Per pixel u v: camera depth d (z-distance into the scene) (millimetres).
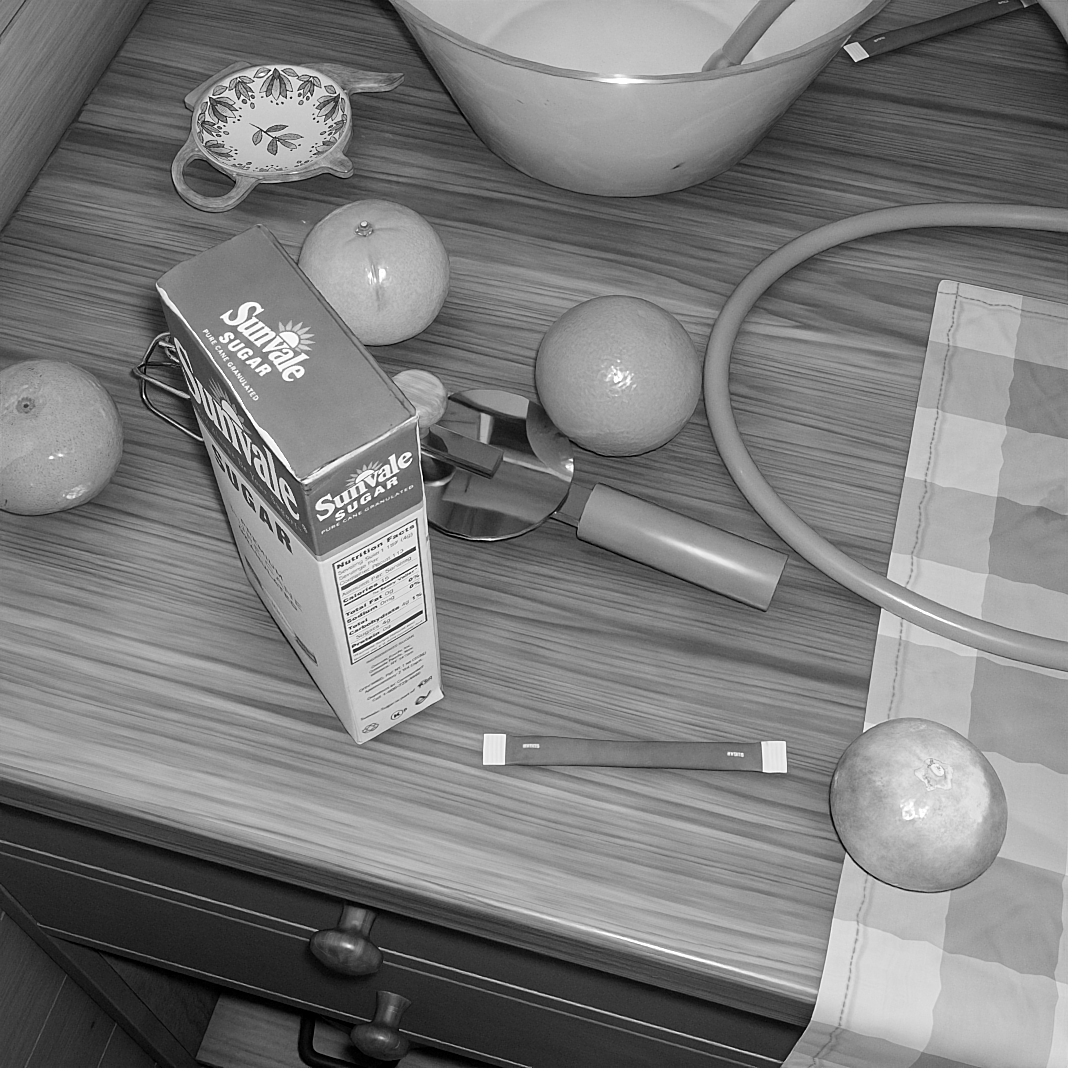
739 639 555
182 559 573
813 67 601
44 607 562
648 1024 654
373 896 521
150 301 646
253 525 469
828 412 613
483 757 525
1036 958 487
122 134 703
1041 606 561
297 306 413
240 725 535
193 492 591
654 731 534
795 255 648
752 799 520
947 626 545
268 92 704
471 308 644
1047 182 686
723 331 622
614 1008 644
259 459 418
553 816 516
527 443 575
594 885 503
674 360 557
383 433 390
